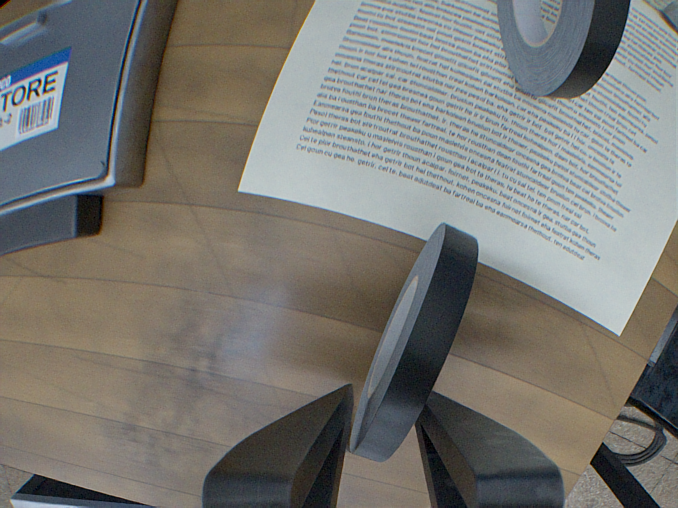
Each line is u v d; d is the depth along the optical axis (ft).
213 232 0.456
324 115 0.360
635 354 0.615
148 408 0.627
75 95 0.201
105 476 0.708
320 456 0.313
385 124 0.377
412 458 0.738
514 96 0.344
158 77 0.263
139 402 0.616
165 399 0.621
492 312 0.572
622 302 0.553
